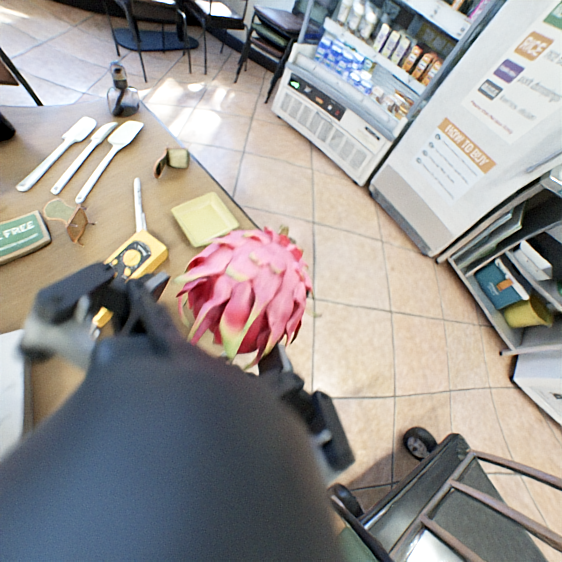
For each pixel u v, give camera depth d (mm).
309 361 1163
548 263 1221
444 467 793
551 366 1281
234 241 192
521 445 1253
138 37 2009
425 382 1267
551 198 1266
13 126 438
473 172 1073
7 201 375
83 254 380
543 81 792
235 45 2433
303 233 1456
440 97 999
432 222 1426
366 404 1138
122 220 427
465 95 929
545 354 1362
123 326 120
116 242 407
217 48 2416
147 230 432
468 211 1202
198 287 192
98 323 318
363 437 1061
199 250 443
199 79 1971
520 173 926
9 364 269
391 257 1570
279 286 183
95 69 1702
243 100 1932
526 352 1471
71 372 302
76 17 1937
